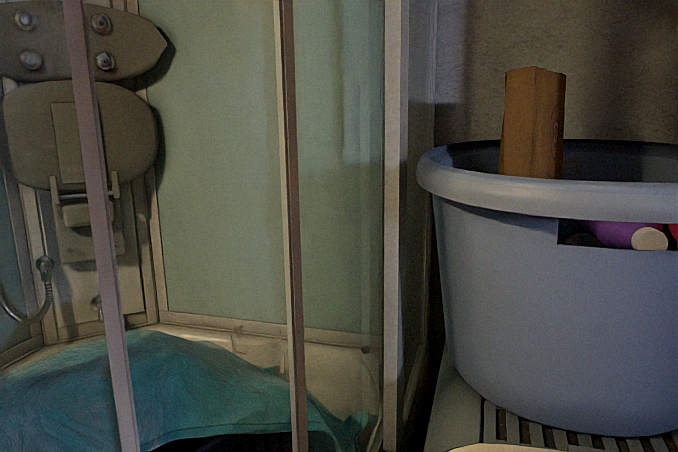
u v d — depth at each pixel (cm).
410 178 101.8
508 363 53.1
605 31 90.5
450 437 53.0
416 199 102.4
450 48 98.8
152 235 123.7
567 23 92.0
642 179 81.7
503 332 52.3
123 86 114.3
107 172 110.8
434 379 115.8
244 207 114.9
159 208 121.8
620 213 39.8
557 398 51.0
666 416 50.0
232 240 117.8
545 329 48.9
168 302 127.4
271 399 70.9
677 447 50.0
